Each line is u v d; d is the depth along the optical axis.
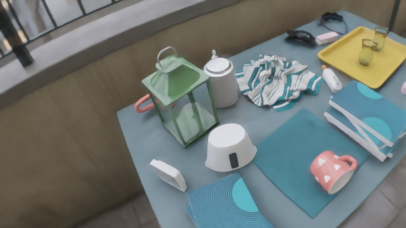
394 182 1.187
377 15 1.766
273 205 0.509
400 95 0.705
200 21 0.936
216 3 0.907
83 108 0.838
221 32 1.024
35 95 0.693
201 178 0.576
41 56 0.723
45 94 0.716
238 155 0.552
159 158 0.628
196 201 0.487
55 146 0.839
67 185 0.972
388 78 0.770
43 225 0.998
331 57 0.879
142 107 0.780
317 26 1.065
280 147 0.619
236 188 0.503
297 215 0.485
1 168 0.716
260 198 0.525
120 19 0.840
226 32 1.039
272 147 0.622
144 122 0.730
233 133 0.547
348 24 1.064
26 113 0.699
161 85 0.552
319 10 1.310
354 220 1.077
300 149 0.608
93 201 1.129
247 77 0.817
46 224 1.007
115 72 0.844
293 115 0.697
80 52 0.707
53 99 0.744
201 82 0.569
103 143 0.979
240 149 0.543
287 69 0.803
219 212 0.465
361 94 0.626
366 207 1.116
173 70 0.549
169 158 0.626
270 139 0.641
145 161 0.624
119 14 0.881
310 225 0.464
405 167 1.240
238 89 0.800
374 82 0.758
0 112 0.631
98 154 0.993
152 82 0.577
